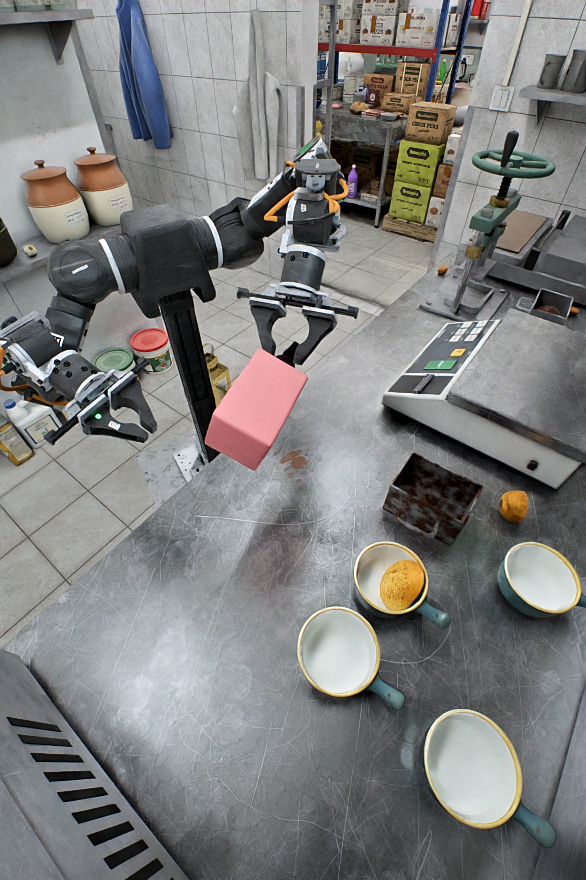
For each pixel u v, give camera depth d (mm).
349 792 435
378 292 2936
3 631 1371
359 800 430
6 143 1398
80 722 478
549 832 367
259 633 549
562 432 623
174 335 834
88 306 726
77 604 574
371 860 397
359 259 3305
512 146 782
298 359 528
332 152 4202
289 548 634
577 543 636
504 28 1468
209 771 448
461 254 1237
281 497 698
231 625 556
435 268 1279
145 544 639
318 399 865
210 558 623
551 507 682
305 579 600
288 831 413
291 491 706
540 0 1361
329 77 2304
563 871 351
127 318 2179
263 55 2052
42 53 1351
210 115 2530
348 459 754
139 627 554
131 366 2105
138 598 581
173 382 2262
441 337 924
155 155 3058
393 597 528
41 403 682
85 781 374
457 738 462
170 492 1208
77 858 267
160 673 515
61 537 1617
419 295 1162
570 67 1361
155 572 608
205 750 461
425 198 3326
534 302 996
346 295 2904
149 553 628
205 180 2905
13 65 1305
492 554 625
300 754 459
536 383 702
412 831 412
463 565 614
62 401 644
